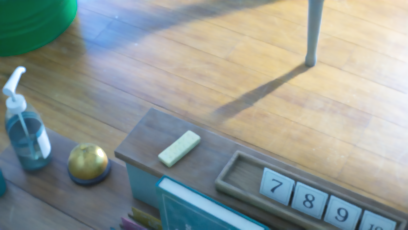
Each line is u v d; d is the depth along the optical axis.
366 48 2.824
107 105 2.654
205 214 0.919
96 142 2.522
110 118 2.605
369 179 2.346
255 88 2.684
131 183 1.186
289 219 0.997
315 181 1.054
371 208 0.987
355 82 2.685
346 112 2.574
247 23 2.965
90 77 2.769
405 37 2.866
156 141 1.127
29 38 2.858
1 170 1.214
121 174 1.260
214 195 1.045
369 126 2.519
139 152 1.111
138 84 2.728
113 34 2.954
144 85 2.722
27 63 2.850
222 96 2.661
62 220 1.191
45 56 2.875
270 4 3.054
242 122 2.562
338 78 2.704
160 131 1.142
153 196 1.175
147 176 1.135
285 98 2.639
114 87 2.725
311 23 2.578
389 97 2.619
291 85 2.687
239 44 2.870
